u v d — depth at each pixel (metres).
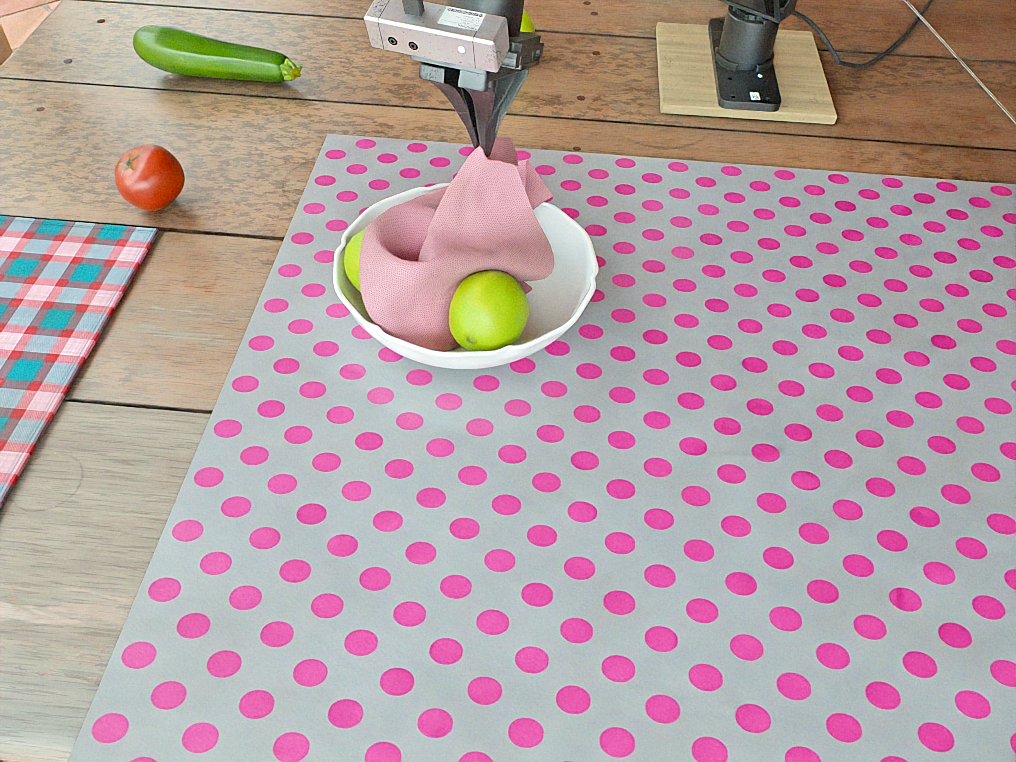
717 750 0.533
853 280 0.819
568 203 0.887
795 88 1.024
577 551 0.622
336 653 0.569
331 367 0.733
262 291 0.792
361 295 0.761
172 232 0.848
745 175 0.925
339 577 0.605
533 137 0.966
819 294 0.805
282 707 0.545
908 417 0.711
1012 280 0.824
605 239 0.851
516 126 0.980
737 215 0.880
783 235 0.861
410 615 0.587
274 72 1.006
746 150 0.959
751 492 0.659
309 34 1.108
